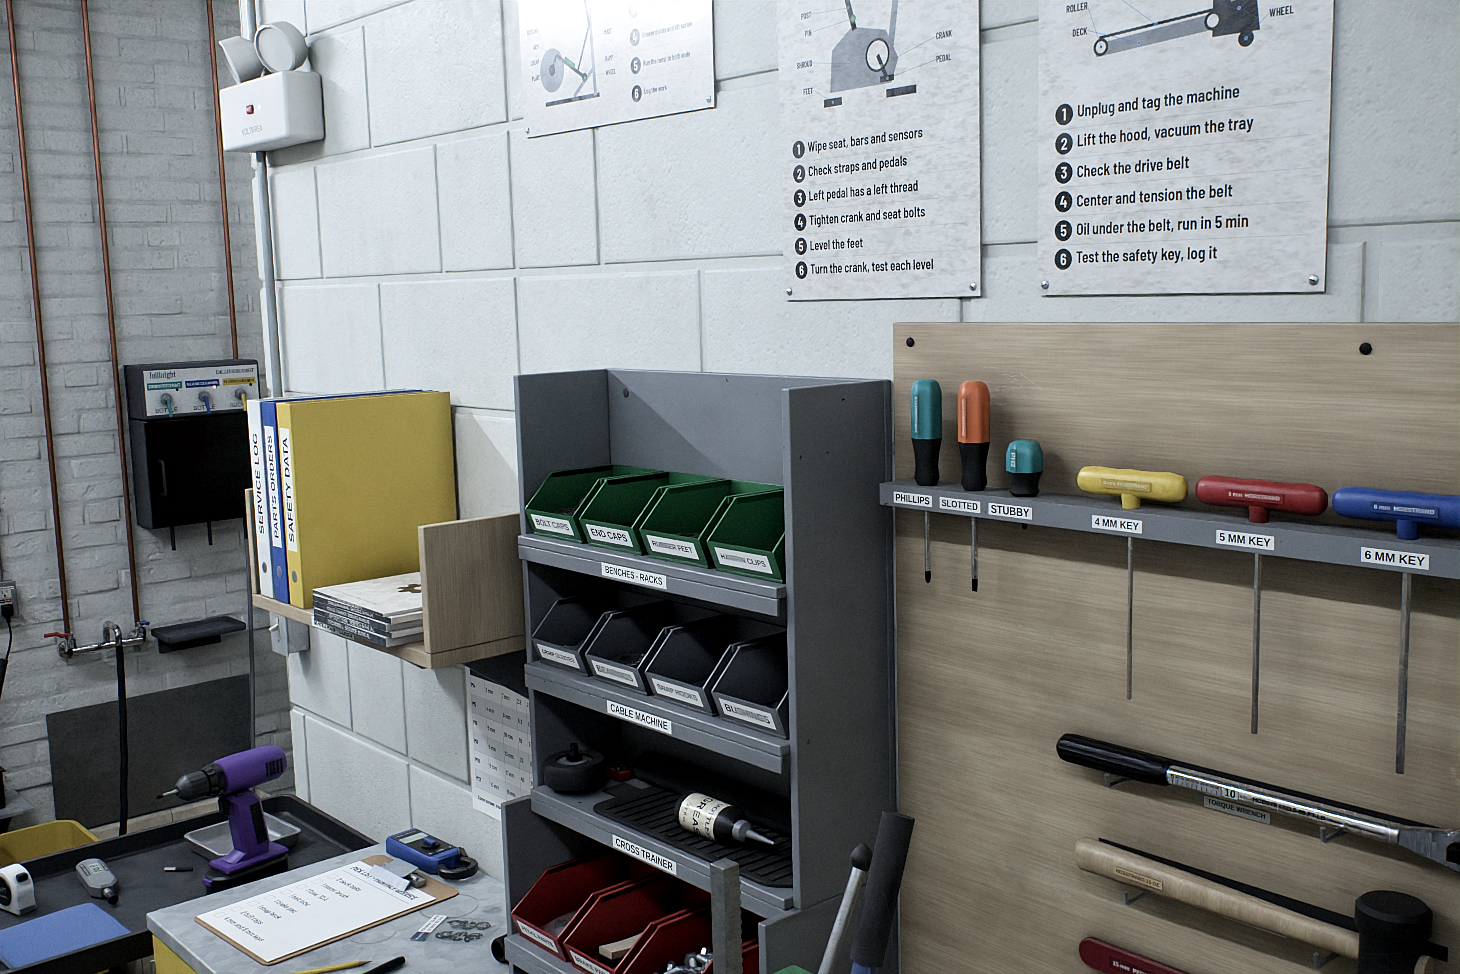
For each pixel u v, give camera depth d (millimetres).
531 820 1857
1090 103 1295
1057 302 1352
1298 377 1163
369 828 2595
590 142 1870
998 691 1435
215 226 4422
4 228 4029
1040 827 1414
